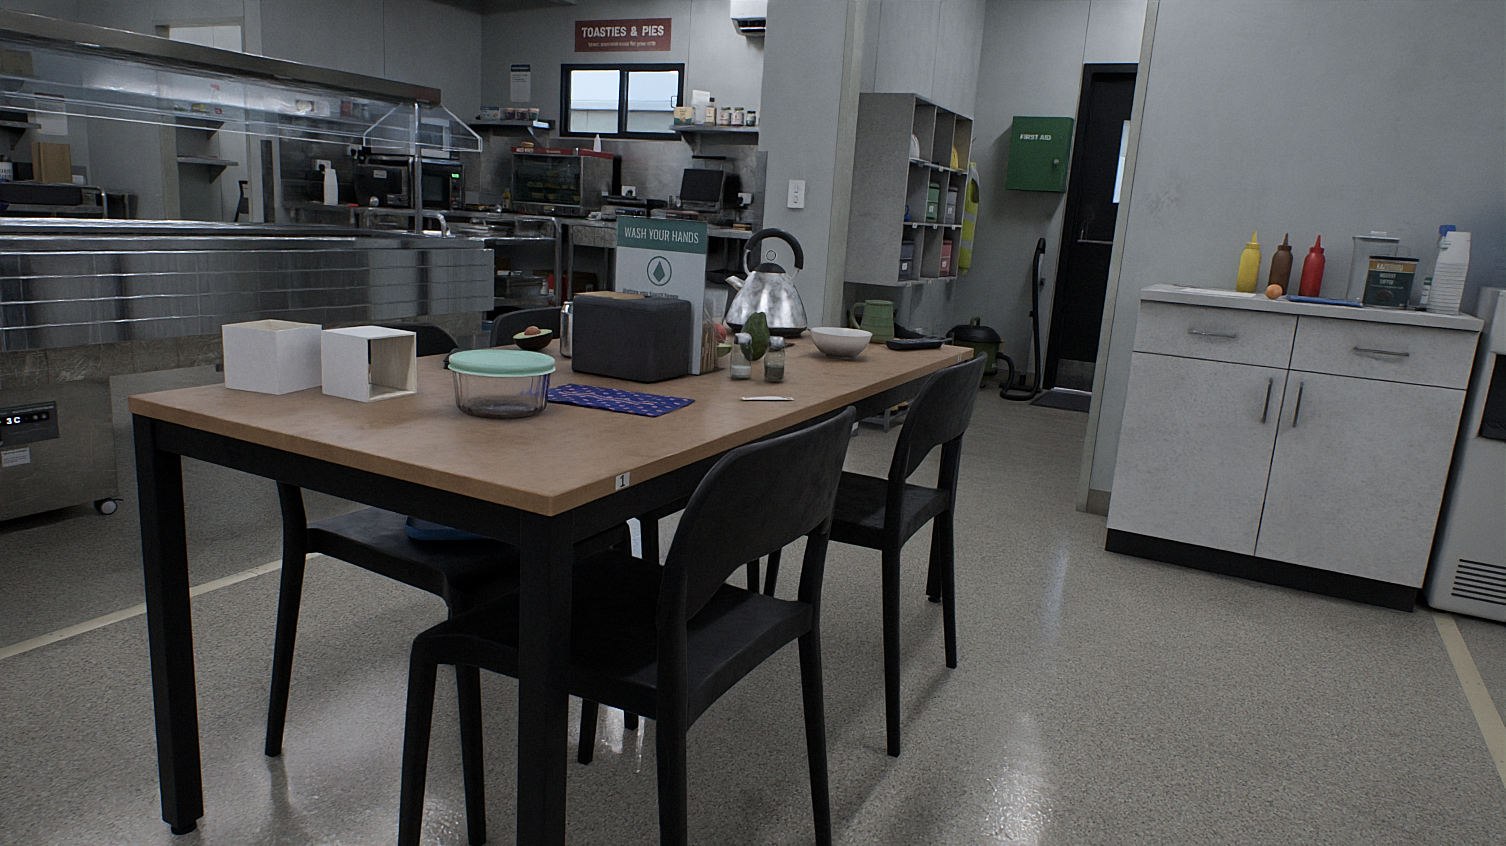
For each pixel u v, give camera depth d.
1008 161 6.387
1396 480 2.886
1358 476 2.930
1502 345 2.800
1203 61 3.378
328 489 1.303
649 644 1.401
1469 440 2.875
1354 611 2.965
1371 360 2.866
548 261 8.431
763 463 1.191
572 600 1.539
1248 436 3.049
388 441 1.305
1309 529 3.013
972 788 1.903
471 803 1.620
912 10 5.282
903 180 4.732
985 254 6.704
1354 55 3.178
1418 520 2.877
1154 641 2.649
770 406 1.706
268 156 6.801
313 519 3.160
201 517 3.110
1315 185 3.286
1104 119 6.287
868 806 1.822
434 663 1.394
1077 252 6.495
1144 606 2.893
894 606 1.953
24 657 2.161
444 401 1.572
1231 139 3.378
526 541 1.147
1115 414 3.703
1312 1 3.207
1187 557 3.255
